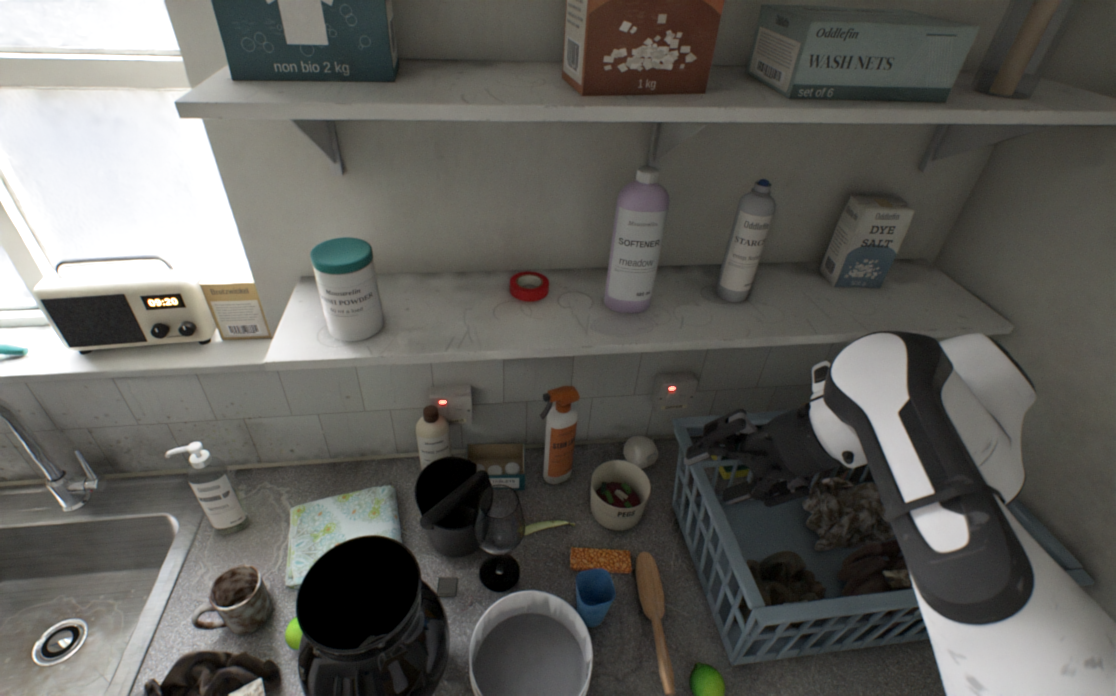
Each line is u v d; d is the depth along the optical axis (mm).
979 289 1060
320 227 939
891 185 1036
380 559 838
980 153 1020
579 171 939
